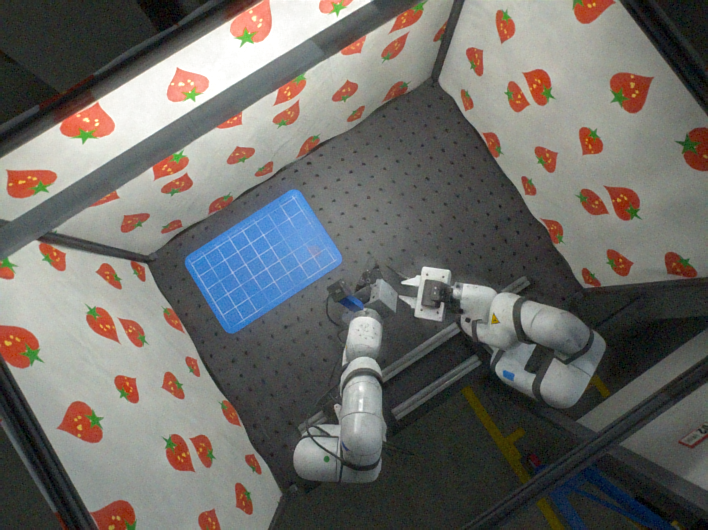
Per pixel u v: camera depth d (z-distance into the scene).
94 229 0.985
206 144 0.959
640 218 0.902
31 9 1.085
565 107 0.915
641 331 2.116
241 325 1.282
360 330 0.870
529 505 0.551
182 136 0.585
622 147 0.836
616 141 0.841
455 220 1.316
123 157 0.582
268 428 1.254
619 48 0.717
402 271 1.300
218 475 0.978
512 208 1.320
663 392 0.571
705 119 0.657
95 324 0.876
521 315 0.806
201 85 0.768
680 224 0.821
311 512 2.032
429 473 2.049
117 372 0.858
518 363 0.957
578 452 0.563
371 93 1.221
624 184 0.897
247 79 0.593
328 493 2.041
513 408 2.080
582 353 0.753
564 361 0.762
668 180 0.788
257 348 1.278
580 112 0.885
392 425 1.219
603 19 0.711
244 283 1.295
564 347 0.746
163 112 0.776
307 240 1.308
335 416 1.222
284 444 1.261
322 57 0.601
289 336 1.281
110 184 0.579
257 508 1.048
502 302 0.858
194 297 1.293
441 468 2.052
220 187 1.188
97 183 0.579
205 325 1.285
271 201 1.323
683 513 1.384
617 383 2.091
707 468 0.811
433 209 1.320
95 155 0.771
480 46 1.068
